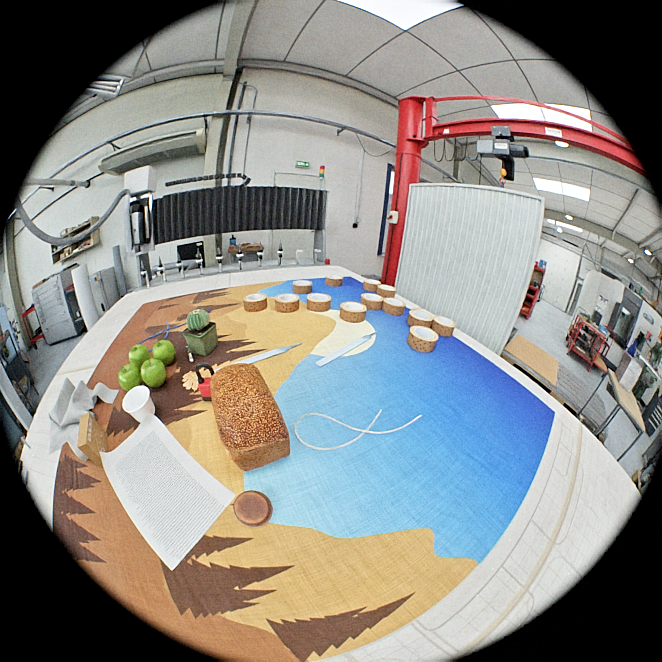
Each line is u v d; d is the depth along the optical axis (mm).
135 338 557
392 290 1112
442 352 680
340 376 540
